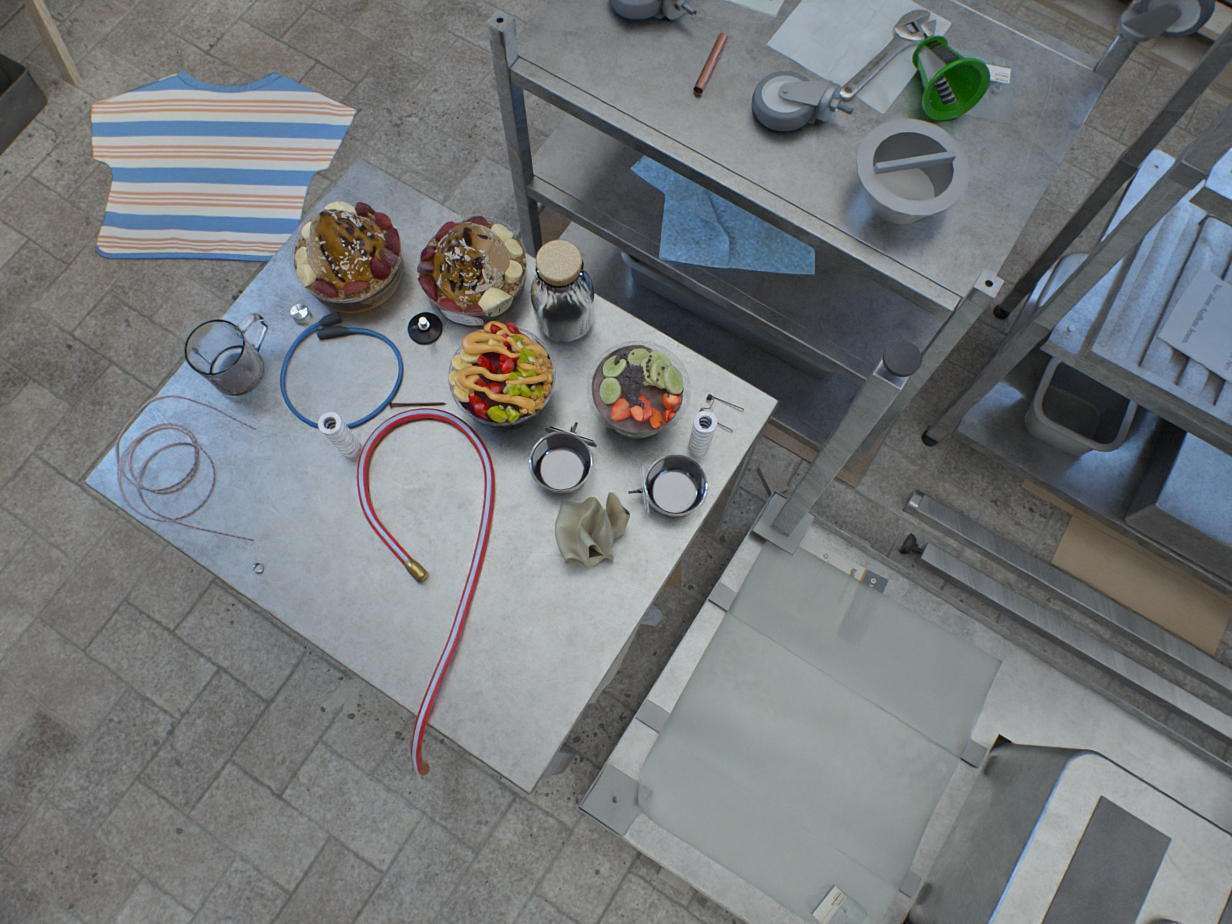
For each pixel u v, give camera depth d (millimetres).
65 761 1738
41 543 1864
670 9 1393
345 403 1303
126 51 2235
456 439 1288
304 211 2103
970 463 1938
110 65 2222
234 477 1270
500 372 1225
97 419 1946
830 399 1935
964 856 1565
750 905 1639
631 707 1782
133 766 1737
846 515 1901
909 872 1644
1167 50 2244
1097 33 2284
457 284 1281
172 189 2112
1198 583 1862
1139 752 1724
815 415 1924
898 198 1256
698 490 1263
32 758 1739
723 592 1792
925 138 1292
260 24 2262
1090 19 2269
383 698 1781
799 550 1830
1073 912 1365
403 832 1709
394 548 1226
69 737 1751
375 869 1689
